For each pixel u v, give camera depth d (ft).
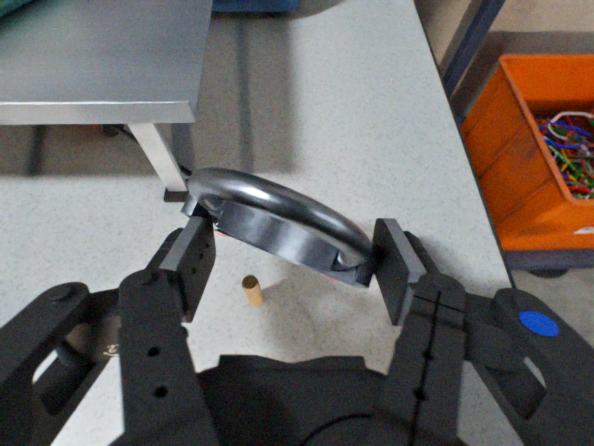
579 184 2.226
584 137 2.522
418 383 0.182
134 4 0.555
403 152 0.740
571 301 3.625
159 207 0.659
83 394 0.268
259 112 0.784
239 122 0.768
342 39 0.920
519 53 2.716
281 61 0.871
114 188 0.676
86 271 0.594
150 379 0.182
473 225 0.659
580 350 0.225
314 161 0.722
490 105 2.365
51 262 0.600
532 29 2.529
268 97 0.808
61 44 0.503
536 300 0.270
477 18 2.181
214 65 0.856
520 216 2.094
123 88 0.464
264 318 0.565
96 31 0.520
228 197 0.254
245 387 0.199
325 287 0.593
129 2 0.557
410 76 0.857
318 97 0.813
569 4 2.366
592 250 2.477
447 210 0.674
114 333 0.275
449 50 2.666
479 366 0.293
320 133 0.759
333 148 0.740
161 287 0.276
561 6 2.377
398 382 0.183
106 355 0.282
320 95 0.816
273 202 0.240
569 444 0.205
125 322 0.240
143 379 0.182
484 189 2.471
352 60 0.880
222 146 0.734
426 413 0.167
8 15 0.532
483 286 0.602
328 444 0.171
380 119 0.785
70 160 0.705
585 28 2.538
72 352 0.269
